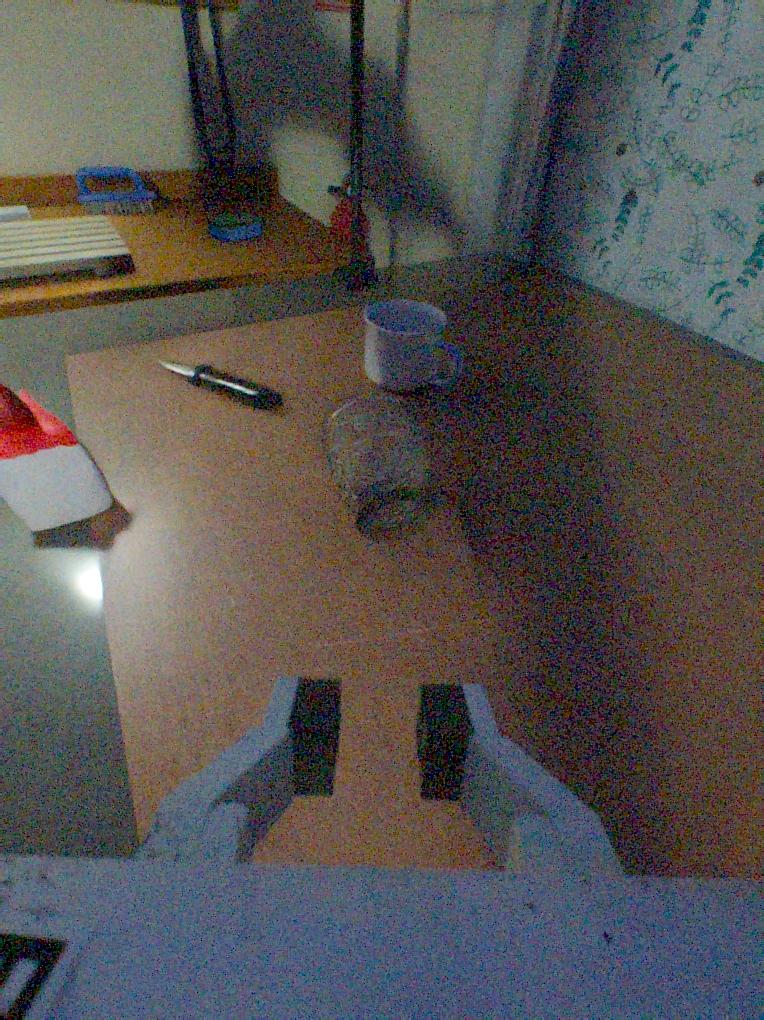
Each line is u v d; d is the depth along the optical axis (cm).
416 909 5.0
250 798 7.8
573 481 42.1
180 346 56.8
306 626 30.2
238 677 27.5
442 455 43.9
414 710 26.7
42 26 87.4
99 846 21.5
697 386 56.1
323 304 68.5
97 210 100.8
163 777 23.6
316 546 35.1
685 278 67.0
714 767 25.3
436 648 29.5
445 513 38.3
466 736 8.7
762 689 28.6
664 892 5.4
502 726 26.3
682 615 32.2
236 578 32.6
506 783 7.8
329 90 115.6
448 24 118.6
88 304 71.7
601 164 72.3
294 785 9.1
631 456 45.2
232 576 32.7
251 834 8.0
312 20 105.4
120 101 99.0
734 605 33.1
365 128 125.0
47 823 22.1
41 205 102.1
